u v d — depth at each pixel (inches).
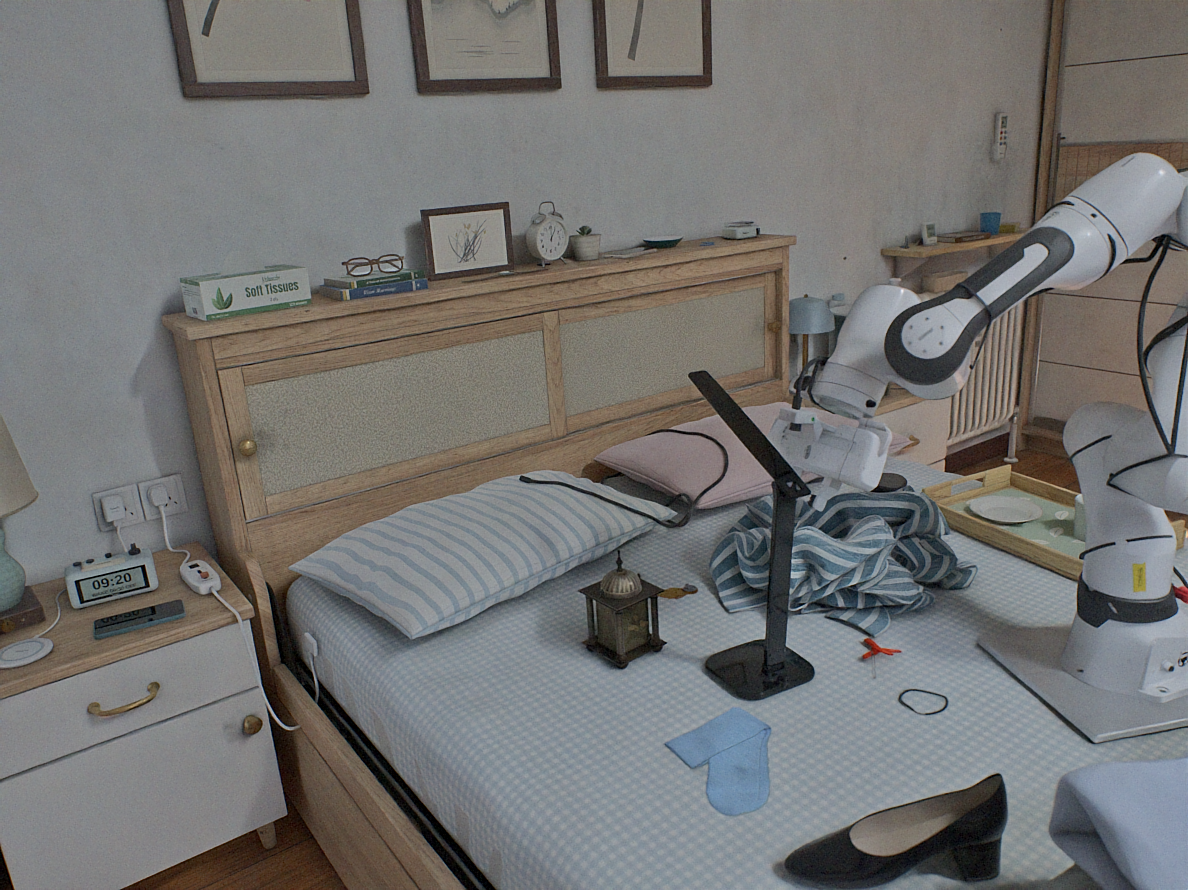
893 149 121.23
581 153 93.81
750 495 80.88
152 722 65.21
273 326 71.24
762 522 74.44
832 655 58.47
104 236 70.82
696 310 98.13
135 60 69.47
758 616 63.46
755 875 41.44
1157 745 48.35
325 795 68.17
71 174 68.69
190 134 72.72
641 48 94.70
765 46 104.77
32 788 61.53
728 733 50.88
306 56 76.04
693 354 99.26
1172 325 48.16
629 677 57.38
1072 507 77.08
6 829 61.15
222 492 73.21
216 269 76.03
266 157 76.37
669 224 102.37
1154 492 46.70
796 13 106.37
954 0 121.77
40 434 71.25
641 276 91.58
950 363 44.84
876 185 120.84
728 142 104.71
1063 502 77.85
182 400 76.73
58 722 61.57
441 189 85.90
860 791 46.31
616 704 54.70
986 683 54.39
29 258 68.32
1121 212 45.24
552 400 88.87
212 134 73.64
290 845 75.08
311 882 71.08
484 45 84.79
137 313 73.33
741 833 44.01
